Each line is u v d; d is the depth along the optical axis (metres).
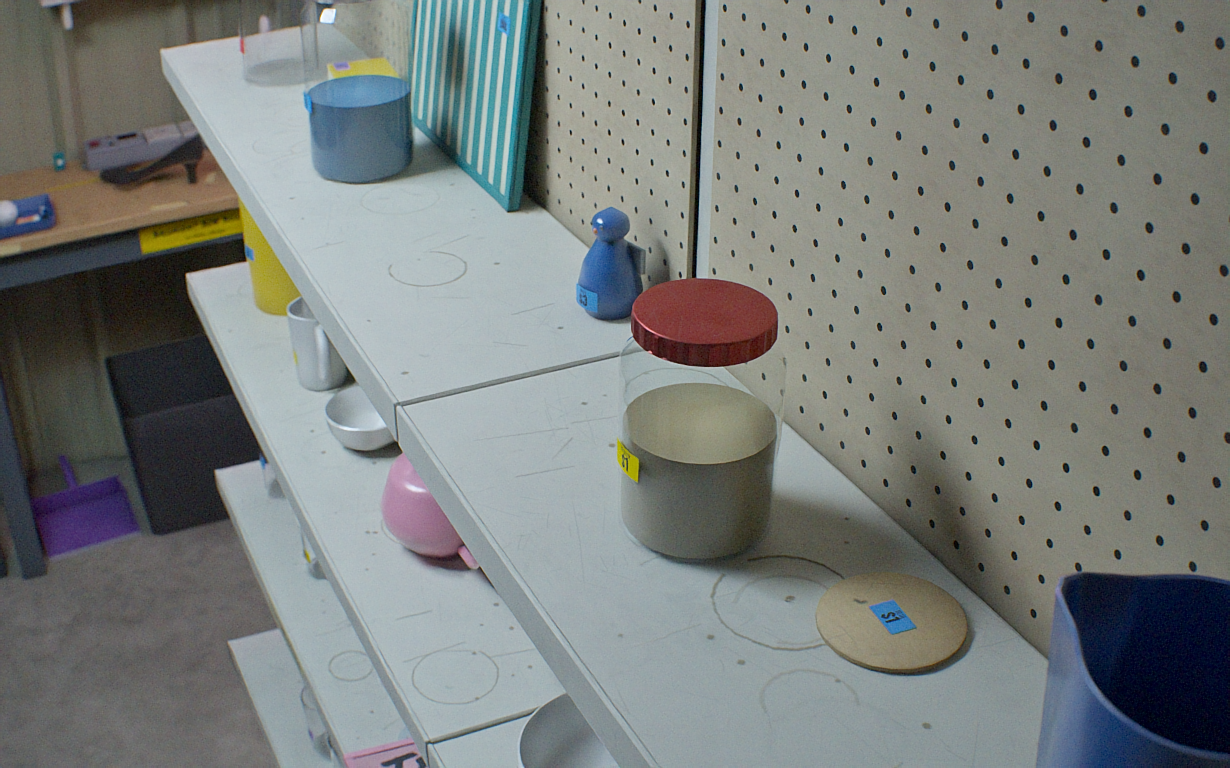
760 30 0.924
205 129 1.572
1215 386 0.623
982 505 0.815
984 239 0.762
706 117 1.032
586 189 1.240
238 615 3.140
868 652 0.779
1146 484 0.681
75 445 3.642
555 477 0.941
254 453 3.400
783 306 0.979
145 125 3.341
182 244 3.054
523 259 1.233
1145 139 0.631
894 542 0.878
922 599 0.820
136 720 2.818
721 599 0.830
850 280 0.895
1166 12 0.598
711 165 1.042
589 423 1.000
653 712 0.745
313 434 1.617
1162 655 0.555
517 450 0.969
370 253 1.243
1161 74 0.611
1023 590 0.793
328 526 1.462
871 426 0.909
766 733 0.730
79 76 3.206
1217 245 0.603
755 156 0.968
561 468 0.949
